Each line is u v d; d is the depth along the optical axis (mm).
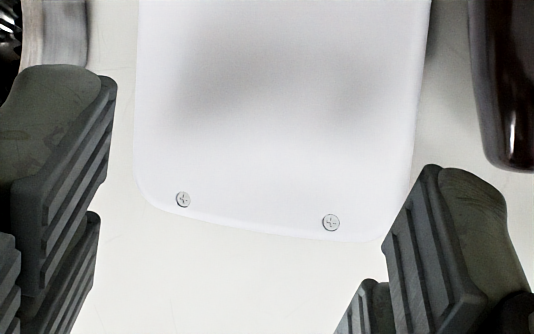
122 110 158
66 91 79
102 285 168
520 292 75
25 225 69
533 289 133
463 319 74
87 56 159
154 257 161
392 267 95
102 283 168
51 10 143
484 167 132
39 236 70
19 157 68
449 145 134
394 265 94
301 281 149
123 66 156
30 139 71
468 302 72
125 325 167
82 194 86
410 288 86
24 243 71
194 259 158
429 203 88
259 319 154
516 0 102
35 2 140
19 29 160
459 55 131
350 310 112
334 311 148
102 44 157
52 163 70
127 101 157
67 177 72
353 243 144
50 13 143
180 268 159
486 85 110
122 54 156
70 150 73
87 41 157
